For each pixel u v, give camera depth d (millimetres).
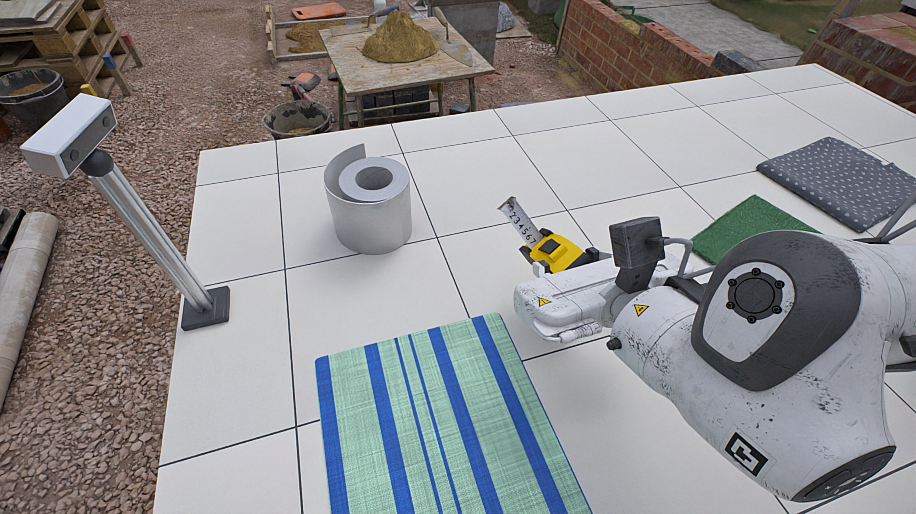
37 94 2100
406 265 659
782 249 264
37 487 1174
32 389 1356
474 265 663
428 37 1653
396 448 477
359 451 474
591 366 553
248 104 2573
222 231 698
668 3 4002
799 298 246
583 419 506
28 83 2260
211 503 437
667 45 2163
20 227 1687
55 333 1490
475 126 933
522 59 3102
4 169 2091
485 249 687
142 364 1428
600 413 511
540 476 462
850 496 458
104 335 1491
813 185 807
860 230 731
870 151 910
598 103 1017
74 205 1925
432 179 804
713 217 754
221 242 681
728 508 447
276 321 585
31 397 1338
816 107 1033
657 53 2238
